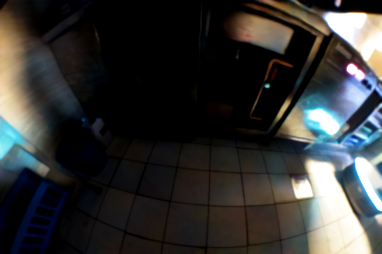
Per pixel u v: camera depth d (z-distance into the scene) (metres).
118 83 0.543
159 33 0.726
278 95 0.569
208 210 0.525
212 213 0.514
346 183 0.525
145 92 0.618
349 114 0.427
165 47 0.832
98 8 0.184
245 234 0.440
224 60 0.866
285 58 0.461
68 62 0.343
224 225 0.474
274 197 0.570
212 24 0.327
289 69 0.445
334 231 0.356
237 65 0.929
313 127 0.589
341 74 0.279
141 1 0.215
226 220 0.491
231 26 0.325
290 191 0.591
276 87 0.584
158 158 0.715
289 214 0.491
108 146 0.740
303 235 0.393
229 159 0.749
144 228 0.431
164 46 0.824
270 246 0.386
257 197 0.575
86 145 0.449
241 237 0.431
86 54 0.340
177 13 0.457
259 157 0.774
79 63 0.367
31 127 0.256
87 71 0.415
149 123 0.945
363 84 0.245
